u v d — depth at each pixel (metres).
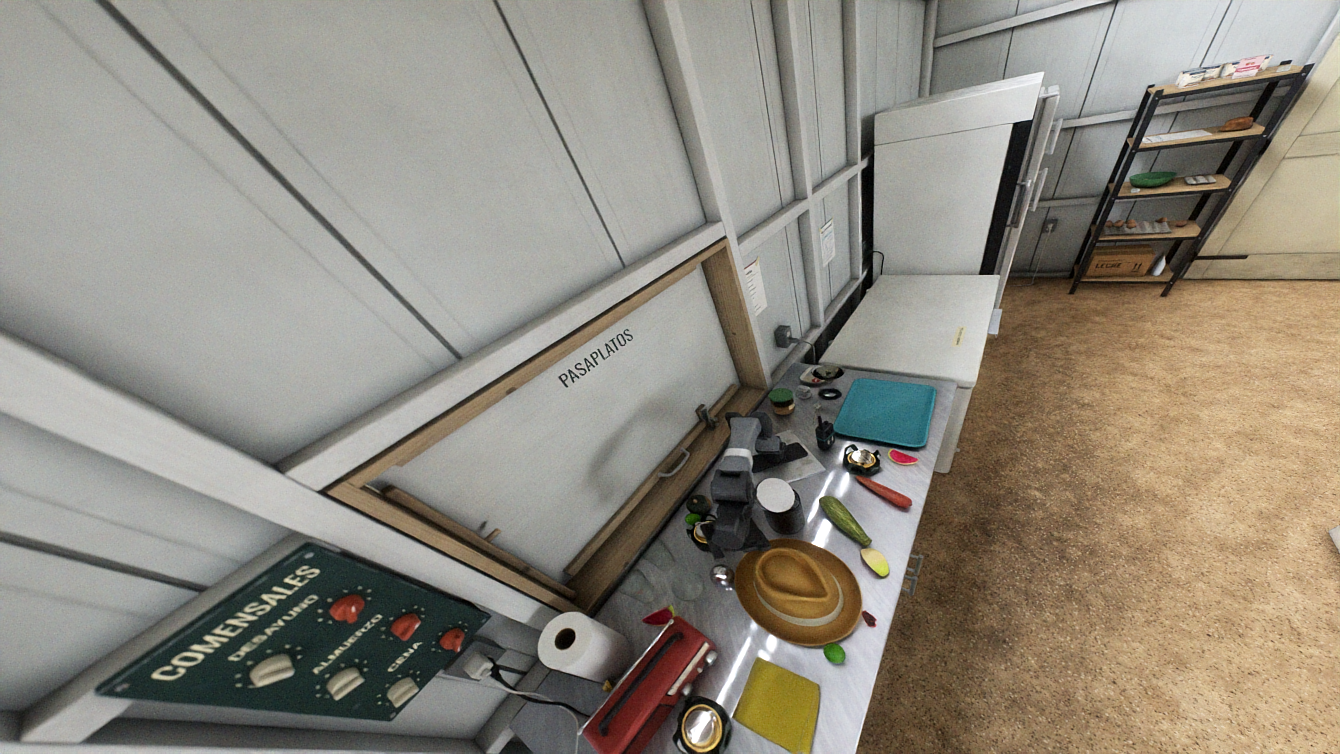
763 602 0.938
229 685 0.475
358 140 0.519
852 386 1.526
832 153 1.807
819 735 0.738
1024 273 3.459
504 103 0.652
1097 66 2.446
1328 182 2.321
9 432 0.368
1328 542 1.442
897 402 1.424
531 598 0.852
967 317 1.845
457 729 0.831
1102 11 2.288
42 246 0.363
